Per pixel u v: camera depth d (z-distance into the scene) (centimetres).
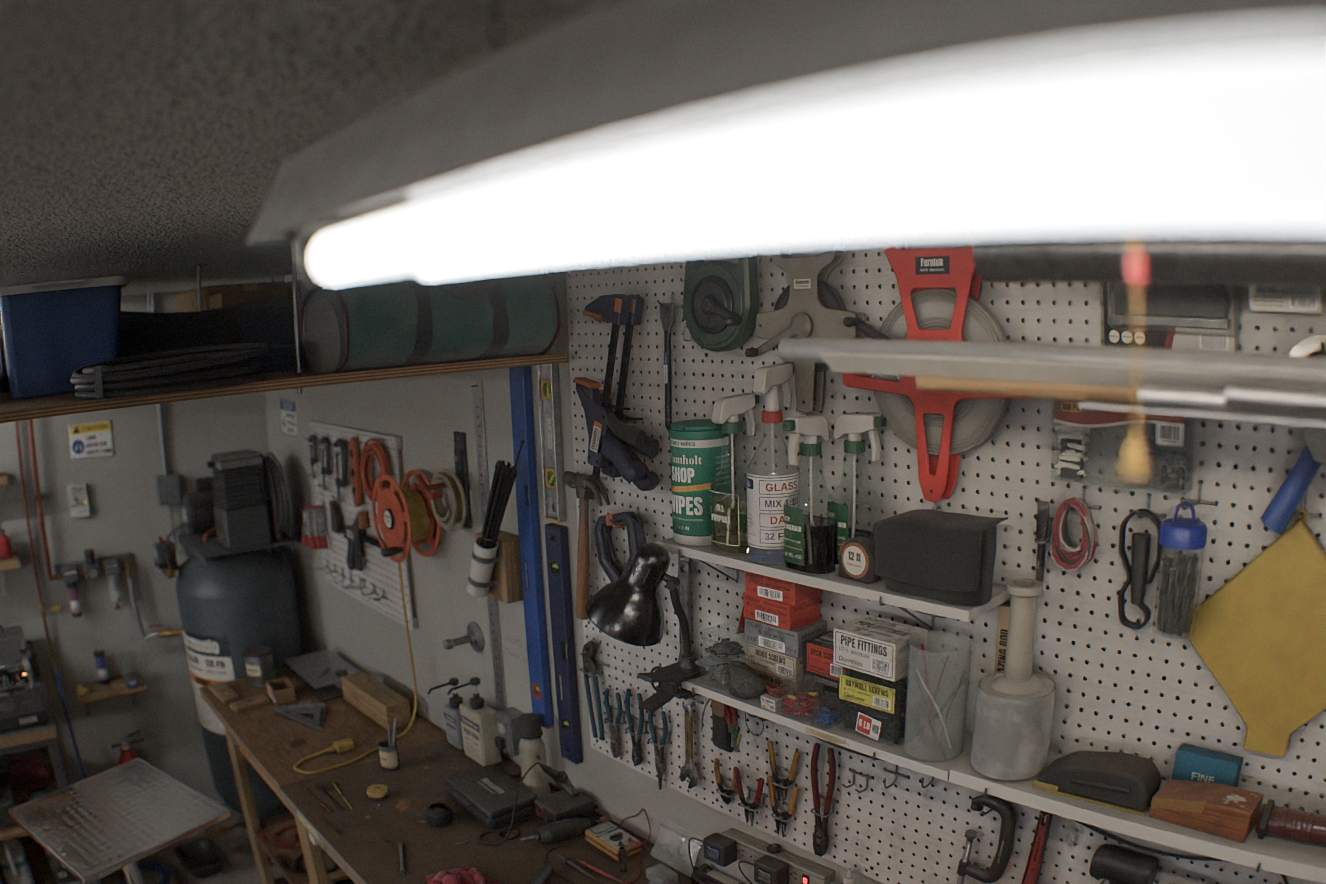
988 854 139.0
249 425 378.6
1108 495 120.0
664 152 33.5
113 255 174.7
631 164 34.7
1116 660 120.6
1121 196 21.9
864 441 146.2
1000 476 133.1
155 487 350.8
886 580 135.2
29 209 100.5
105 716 336.8
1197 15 15.9
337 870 296.5
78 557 328.5
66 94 55.2
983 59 25.4
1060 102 21.8
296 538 370.8
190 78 58.0
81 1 39.3
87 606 331.6
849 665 142.5
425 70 66.0
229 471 330.0
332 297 167.7
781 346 104.8
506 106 36.8
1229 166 18.9
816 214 29.5
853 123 27.0
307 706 297.2
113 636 339.8
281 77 62.9
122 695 342.5
